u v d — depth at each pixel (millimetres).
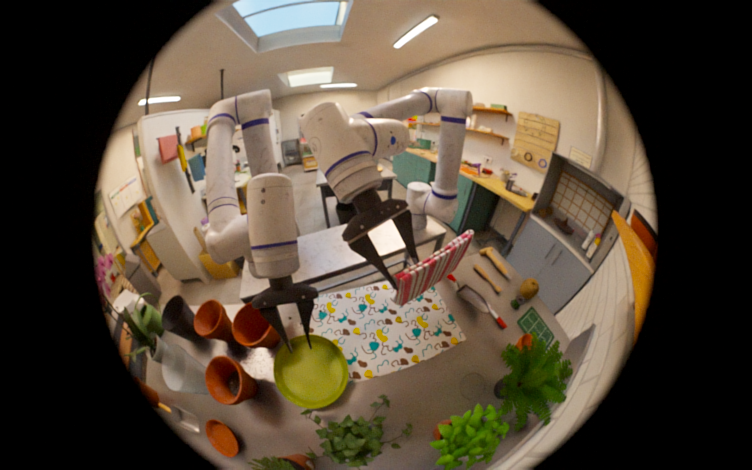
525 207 1119
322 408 242
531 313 404
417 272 300
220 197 306
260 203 247
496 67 1146
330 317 458
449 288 546
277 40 1105
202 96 1510
